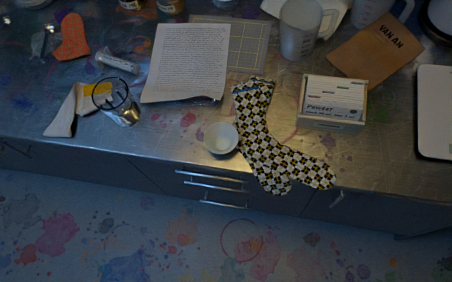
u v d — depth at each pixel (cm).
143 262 165.6
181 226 170.1
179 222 170.9
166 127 90.4
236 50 96.7
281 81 92.2
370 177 80.8
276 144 84.6
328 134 85.6
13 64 102.5
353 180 80.9
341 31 96.2
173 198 175.6
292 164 82.6
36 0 105.9
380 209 110.9
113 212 175.8
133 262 165.9
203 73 95.0
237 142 82.0
